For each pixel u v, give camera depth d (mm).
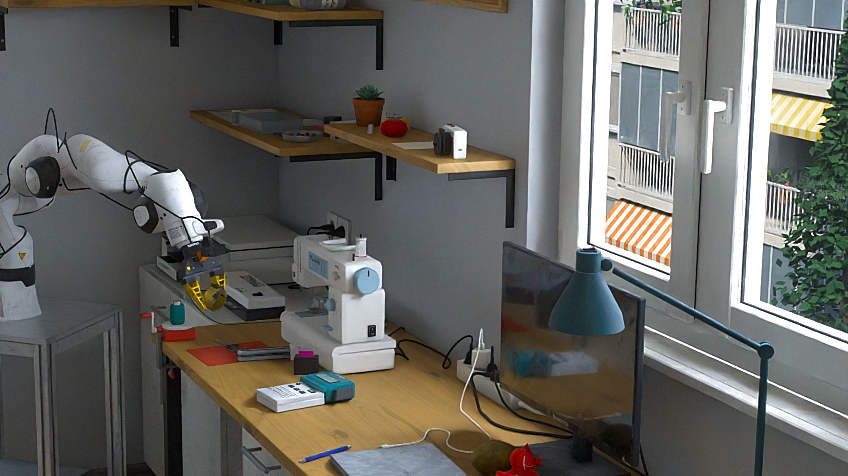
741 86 2961
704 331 3162
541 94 3593
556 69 3596
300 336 3962
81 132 4890
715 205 3063
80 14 4820
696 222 3144
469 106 3869
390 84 4298
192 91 5011
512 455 3034
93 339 5030
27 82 4793
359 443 3323
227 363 3884
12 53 4758
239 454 4373
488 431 3410
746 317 2998
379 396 3643
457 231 3982
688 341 3217
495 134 3753
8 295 4307
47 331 4211
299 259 4023
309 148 4287
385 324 4222
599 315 2702
